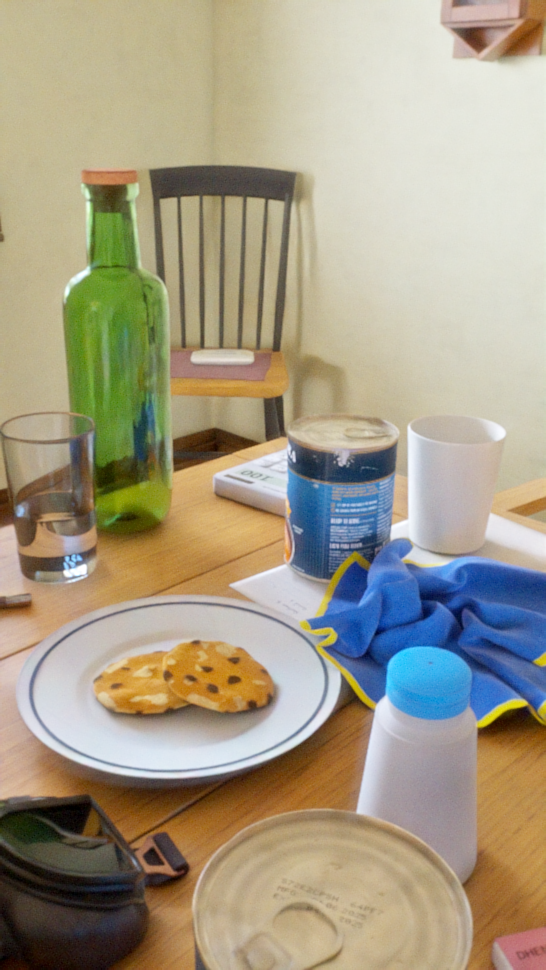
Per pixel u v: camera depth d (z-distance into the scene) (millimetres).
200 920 288
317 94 2527
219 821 482
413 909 293
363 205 2516
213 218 2939
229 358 2532
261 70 2643
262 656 615
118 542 791
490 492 764
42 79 2397
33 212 2483
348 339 2677
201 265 2672
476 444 733
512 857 462
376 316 2583
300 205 2672
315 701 557
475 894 440
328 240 2633
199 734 540
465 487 748
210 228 2941
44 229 2521
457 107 2244
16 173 2417
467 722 425
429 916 291
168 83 2677
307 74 2533
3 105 2341
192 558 765
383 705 438
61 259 2584
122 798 497
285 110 2620
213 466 964
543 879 449
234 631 639
